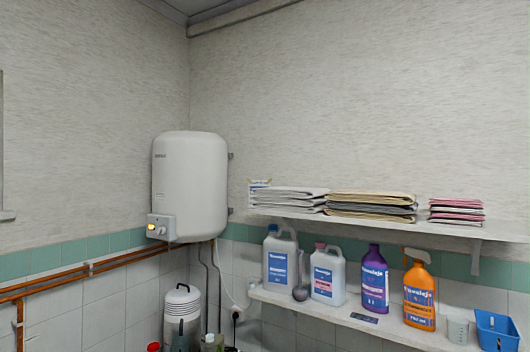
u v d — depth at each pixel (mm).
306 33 1407
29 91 1131
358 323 1032
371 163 1243
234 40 1642
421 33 1149
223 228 1464
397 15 1195
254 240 1565
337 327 1322
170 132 1374
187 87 1815
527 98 985
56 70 1208
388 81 1210
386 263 1103
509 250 1008
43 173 1168
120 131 1439
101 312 1367
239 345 1616
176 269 1745
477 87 1055
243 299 1603
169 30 1699
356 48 1280
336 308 1137
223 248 1681
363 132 1262
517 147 997
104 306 1379
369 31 1252
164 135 1371
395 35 1198
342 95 1311
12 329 1090
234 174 1641
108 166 1388
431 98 1129
